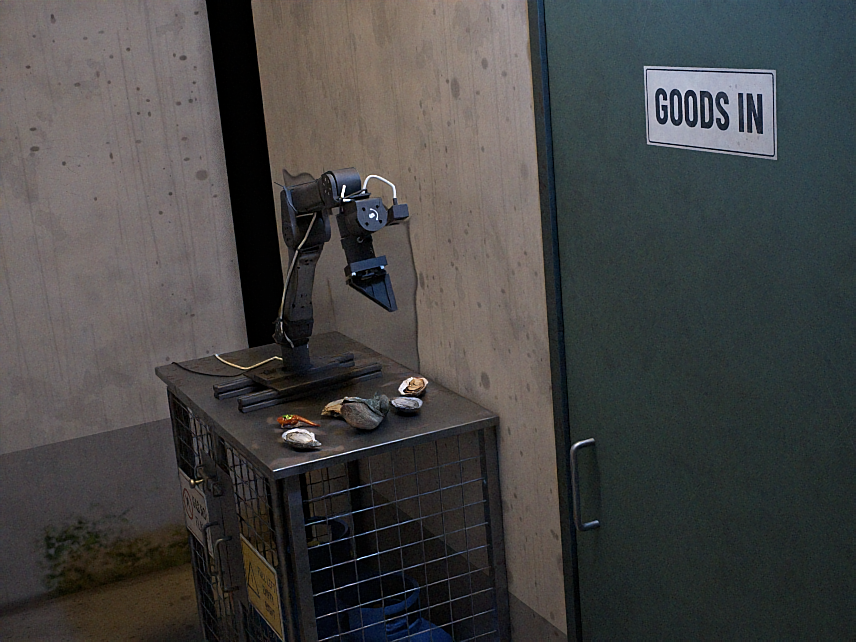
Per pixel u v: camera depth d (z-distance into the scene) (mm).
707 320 1960
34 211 3811
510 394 2580
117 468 4072
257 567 2691
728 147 1840
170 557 4207
